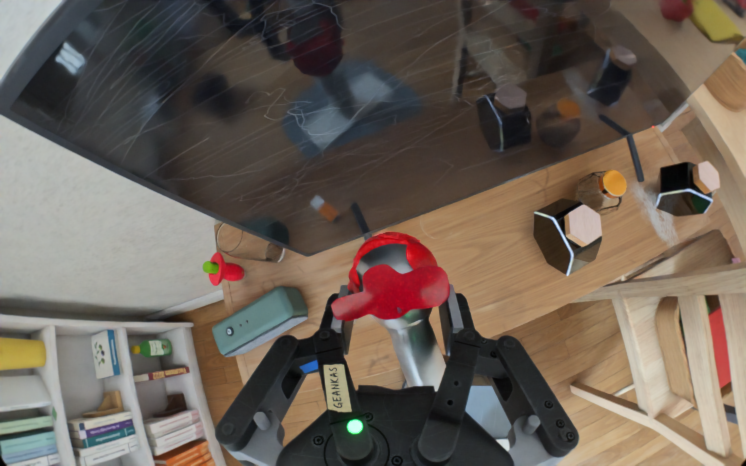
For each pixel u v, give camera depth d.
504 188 0.487
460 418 0.086
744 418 0.188
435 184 0.351
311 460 0.080
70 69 0.083
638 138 0.452
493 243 0.467
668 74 0.235
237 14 0.101
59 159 0.280
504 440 0.642
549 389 0.095
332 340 0.129
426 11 0.128
